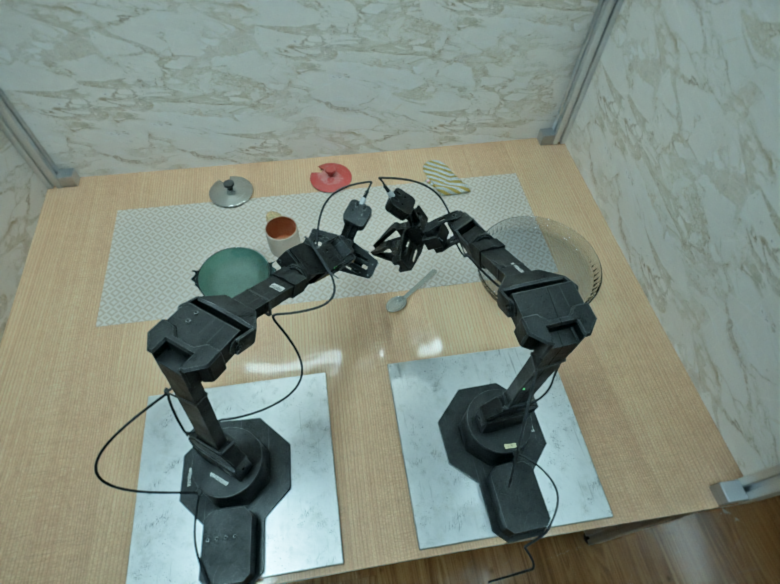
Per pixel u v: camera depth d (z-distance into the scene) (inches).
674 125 41.16
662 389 42.18
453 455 37.86
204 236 50.23
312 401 40.35
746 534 63.55
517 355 43.11
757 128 33.61
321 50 46.69
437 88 52.06
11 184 47.33
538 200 54.17
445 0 44.66
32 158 50.28
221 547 32.49
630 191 47.95
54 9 40.54
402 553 34.85
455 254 49.70
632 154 47.00
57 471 37.40
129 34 42.95
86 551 34.52
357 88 50.59
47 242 49.36
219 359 23.54
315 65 47.83
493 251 30.94
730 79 35.30
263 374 42.07
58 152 51.51
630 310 46.52
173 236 50.13
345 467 37.98
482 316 45.78
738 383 37.74
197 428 29.29
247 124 52.11
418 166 56.72
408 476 37.27
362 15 44.60
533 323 24.36
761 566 61.61
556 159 57.89
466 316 45.73
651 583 60.25
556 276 27.02
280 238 50.15
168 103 48.79
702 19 37.16
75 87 46.10
